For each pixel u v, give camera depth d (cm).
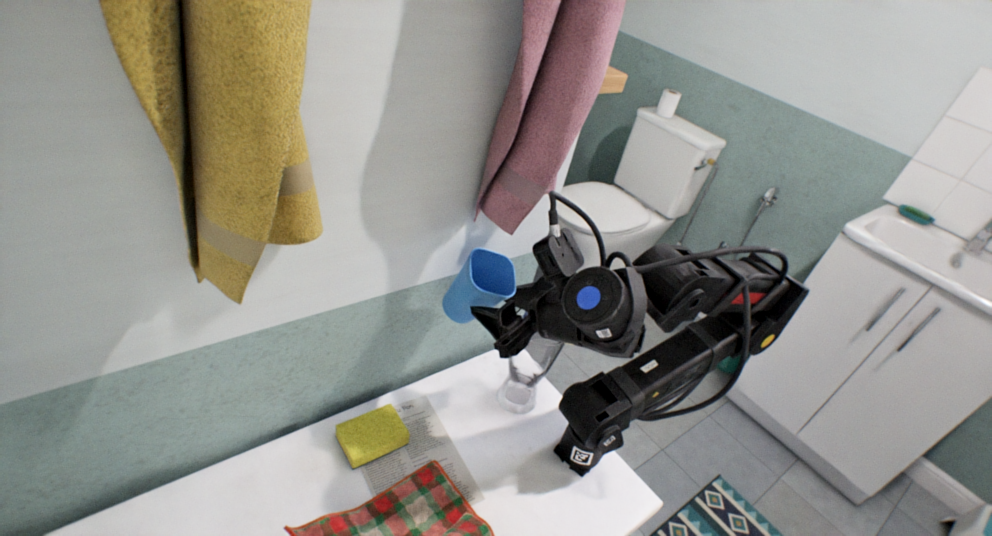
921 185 172.4
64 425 48.6
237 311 52.9
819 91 189.3
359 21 43.1
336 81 44.9
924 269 143.8
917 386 152.9
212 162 36.0
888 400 159.8
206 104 33.5
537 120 53.2
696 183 225.2
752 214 219.6
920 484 193.7
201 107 33.8
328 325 62.0
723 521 163.1
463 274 63.3
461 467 68.2
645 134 230.2
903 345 149.4
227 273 42.3
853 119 183.3
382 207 56.3
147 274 44.9
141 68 30.2
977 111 157.6
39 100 33.7
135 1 28.3
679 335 69.8
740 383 198.1
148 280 45.2
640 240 230.0
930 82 164.8
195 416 57.8
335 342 64.5
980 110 157.0
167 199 42.2
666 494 167.7
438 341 78.3
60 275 40.7
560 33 48.3
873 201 184.6
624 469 73.3
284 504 59.8
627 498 69.7
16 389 43.9
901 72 169.8
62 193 37.5
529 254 79.3
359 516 60.0
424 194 58.9
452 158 58.3
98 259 41.7
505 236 72.9
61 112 34.7
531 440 73.9
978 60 155.2
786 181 205.7
